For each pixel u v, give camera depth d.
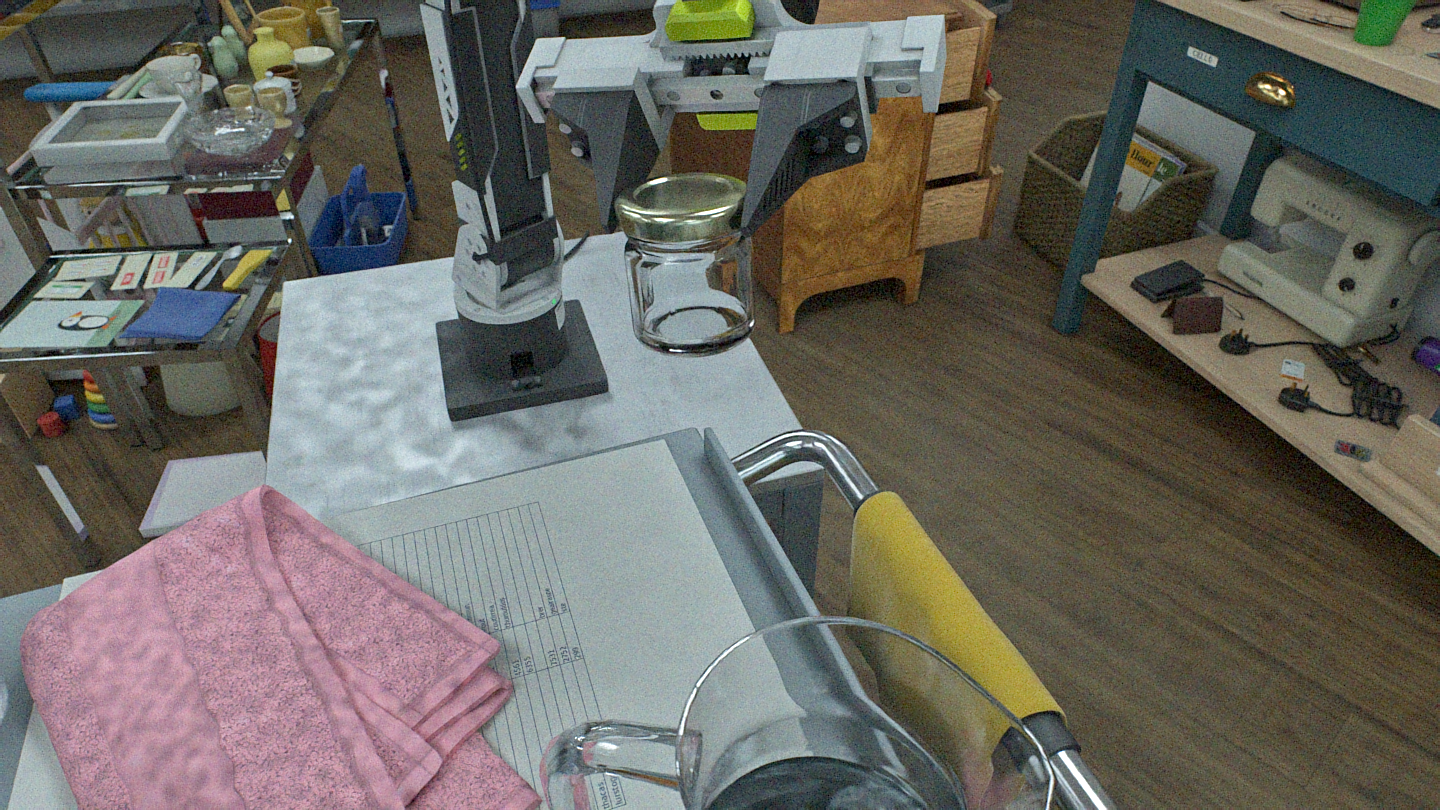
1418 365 1.874
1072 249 2.142
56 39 3.566
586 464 0.617
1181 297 2.073
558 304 0.840
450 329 0.910
